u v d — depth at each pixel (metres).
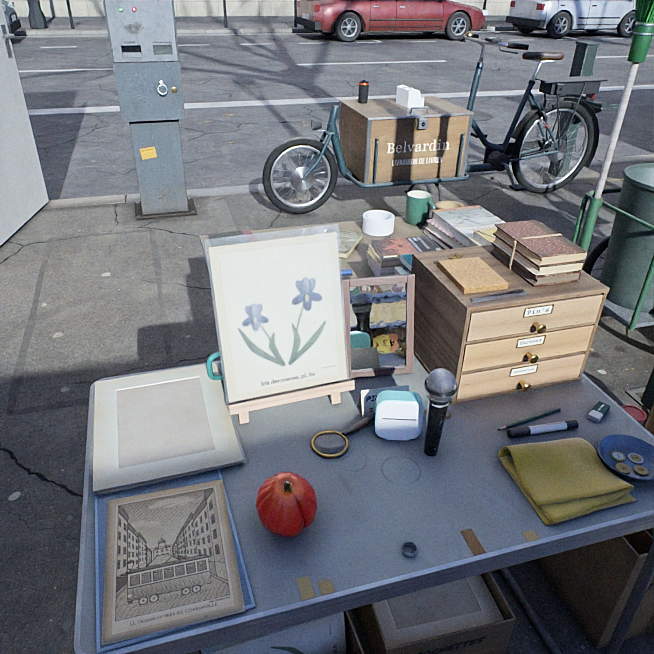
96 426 1.058
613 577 1.370
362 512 0.919
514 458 0.984
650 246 2.373
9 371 2.419
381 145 3.597
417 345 1.271
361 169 3.721
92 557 0.841
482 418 1.115
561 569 1.564
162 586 0.799
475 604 1.439
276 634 1.252
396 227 1.923
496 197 4.358
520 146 4.164
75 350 2.558
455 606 1.434
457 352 1.096
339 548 0.861
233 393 1.063
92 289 3.034
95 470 0.966
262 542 0.868
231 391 1.061
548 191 4.430
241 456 0.999
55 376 2.396
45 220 3.826
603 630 1.431
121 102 3.469
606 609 1.410
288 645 1.270
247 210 4.042
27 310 2.842
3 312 2.822
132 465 0.981
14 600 1.556
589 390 1.195
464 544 0.871
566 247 1.109
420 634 1.370
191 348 2.586
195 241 3.578
